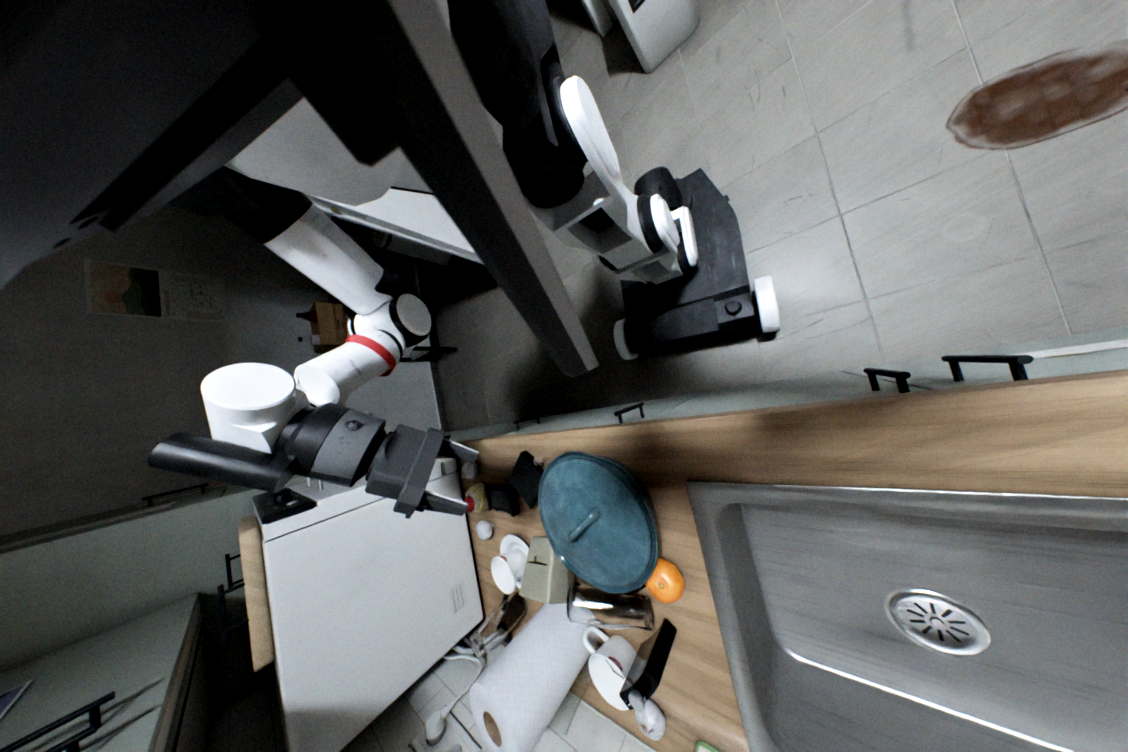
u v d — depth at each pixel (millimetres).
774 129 980
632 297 1193
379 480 311
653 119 1239
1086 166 638
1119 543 293
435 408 2594
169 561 754
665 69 1192
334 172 258
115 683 477
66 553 653
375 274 445
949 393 264
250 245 1841
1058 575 317
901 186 810
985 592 349
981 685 357
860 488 305
